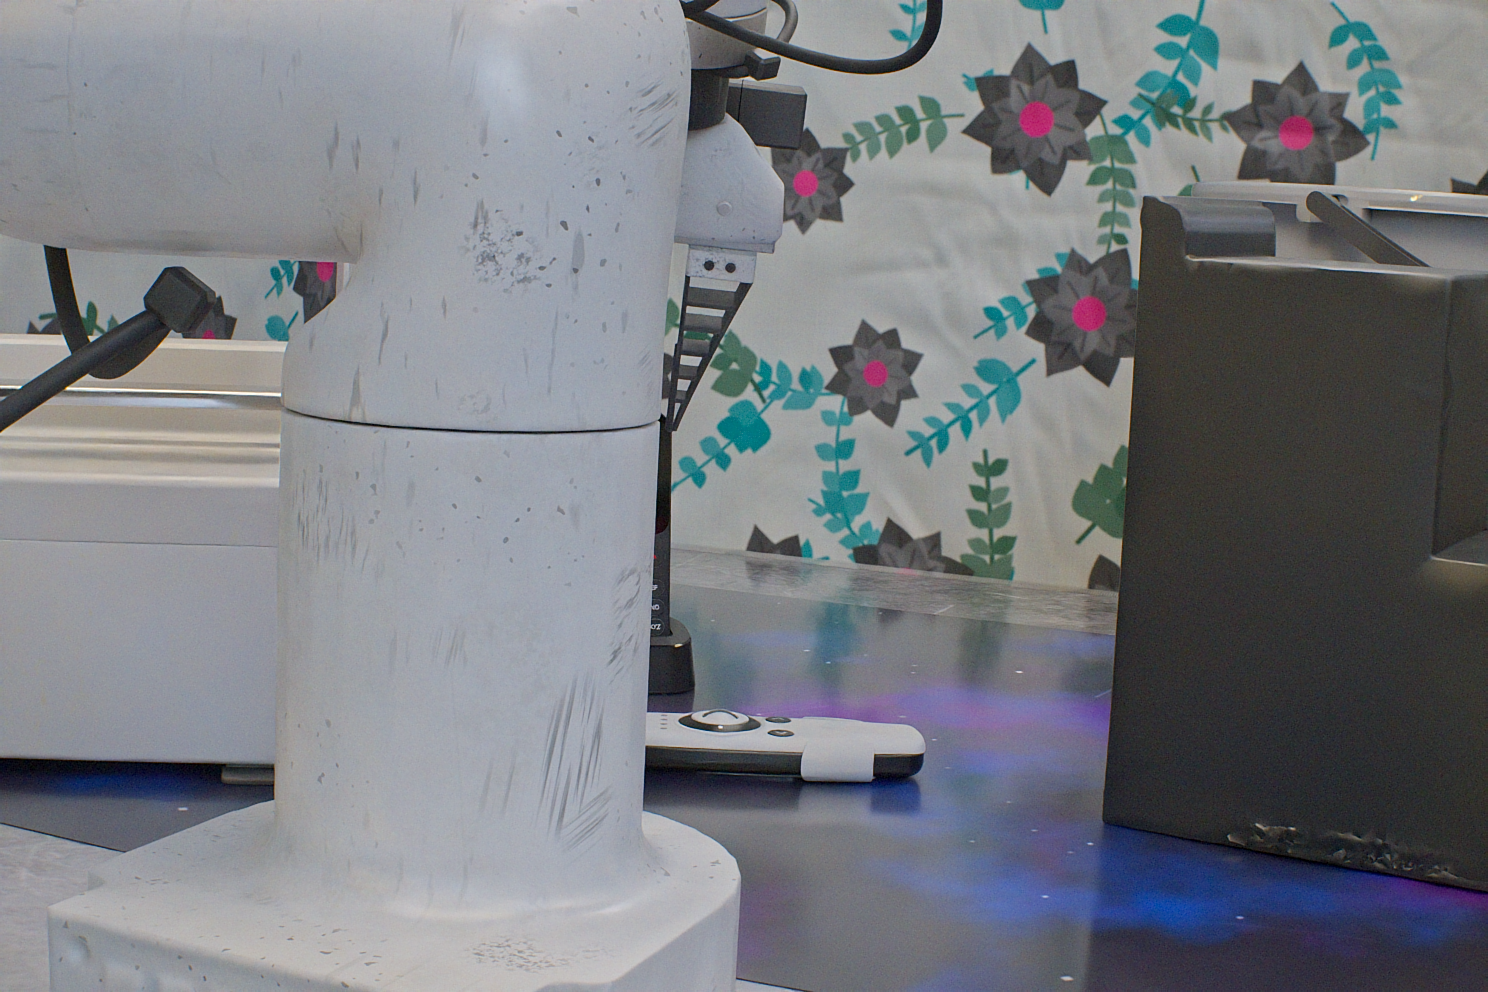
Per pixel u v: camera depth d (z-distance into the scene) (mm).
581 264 419
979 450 1322
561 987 398
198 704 779
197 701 778
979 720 957
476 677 424
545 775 432
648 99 425
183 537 761
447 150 411
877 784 840
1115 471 1292
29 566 753
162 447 791
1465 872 723
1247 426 751
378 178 415
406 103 410
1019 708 985
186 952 404
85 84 413
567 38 414
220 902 429
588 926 430
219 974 402
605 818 445
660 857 474
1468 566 713
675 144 438
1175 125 1257
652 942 423
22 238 448
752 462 1378
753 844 751
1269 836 760
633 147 423
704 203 887
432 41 409
